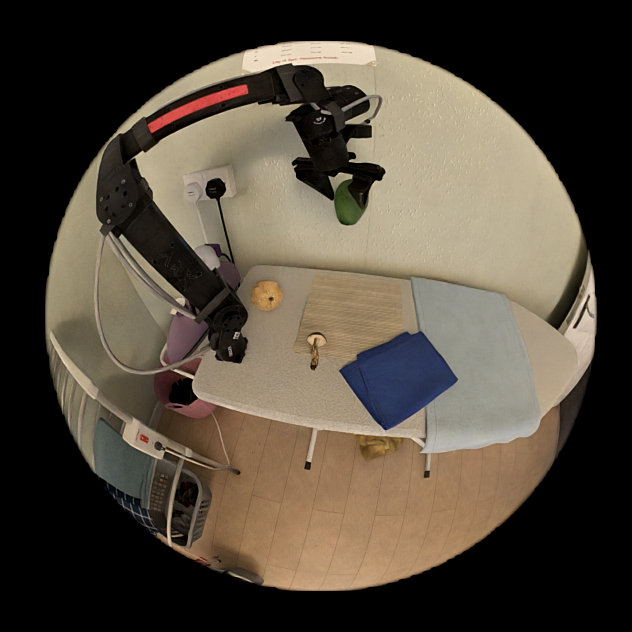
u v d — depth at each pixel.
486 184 0.415
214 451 1.083
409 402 0.379
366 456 1.037
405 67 0.235
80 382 0.264
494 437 0.320
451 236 0.552
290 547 0.738
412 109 0.337
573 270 0.442
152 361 1.150
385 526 0.806
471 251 0.566
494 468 0.902
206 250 0.505
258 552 0.693
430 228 0.553
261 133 0.438
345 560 0.670
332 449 1.113
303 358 0.454
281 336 0.487
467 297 0.546
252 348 0.469
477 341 0.460
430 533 0.721
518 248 0.505
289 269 0.623
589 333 0.448
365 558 0.669
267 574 0.560
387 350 0.445
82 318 0.622
